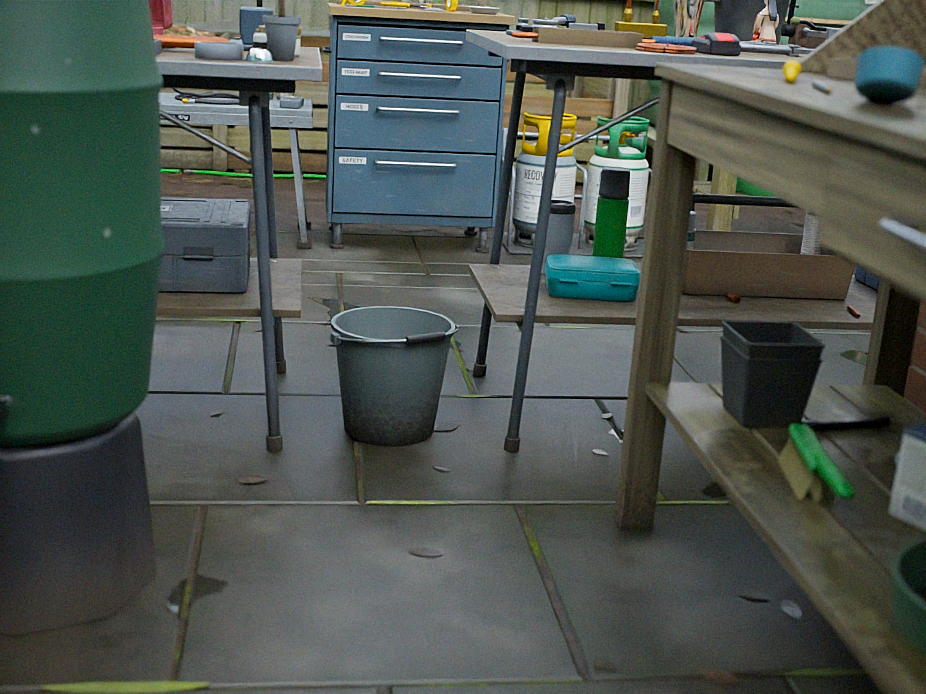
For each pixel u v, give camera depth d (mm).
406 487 2343
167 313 2401
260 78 2211
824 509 1636
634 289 2640
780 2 4290
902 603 1309
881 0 2010
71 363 1653
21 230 1556
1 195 1535
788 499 1661
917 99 1579
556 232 2803
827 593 1404
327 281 3845
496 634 1837
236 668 1703
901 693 1207
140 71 1635
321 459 2453
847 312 2681
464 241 4554
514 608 1916
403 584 1970
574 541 2160
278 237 4427
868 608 1374
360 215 4263
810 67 2023
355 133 4163
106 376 1705
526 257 4354
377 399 2492
